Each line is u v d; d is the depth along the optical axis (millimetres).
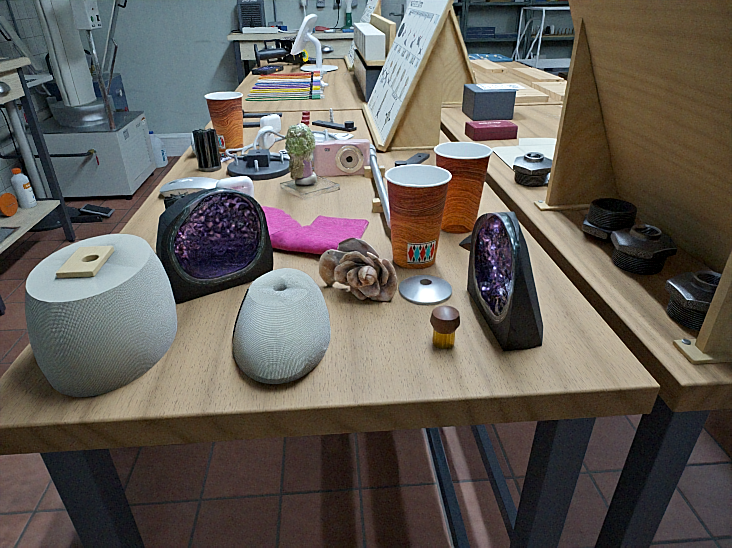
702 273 531
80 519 524
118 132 3021
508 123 1187
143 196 3277
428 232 613
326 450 1463
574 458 535
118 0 2901
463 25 6551
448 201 710
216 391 450
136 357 455
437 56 1026
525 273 464
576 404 453
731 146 494
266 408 431
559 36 6734
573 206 804
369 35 1484
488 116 1337
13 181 2402
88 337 422
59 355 421
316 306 491
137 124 3333
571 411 457
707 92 495
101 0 3511
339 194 875
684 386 453
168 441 439
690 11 470
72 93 2997
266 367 442
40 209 2458
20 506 1314
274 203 842
